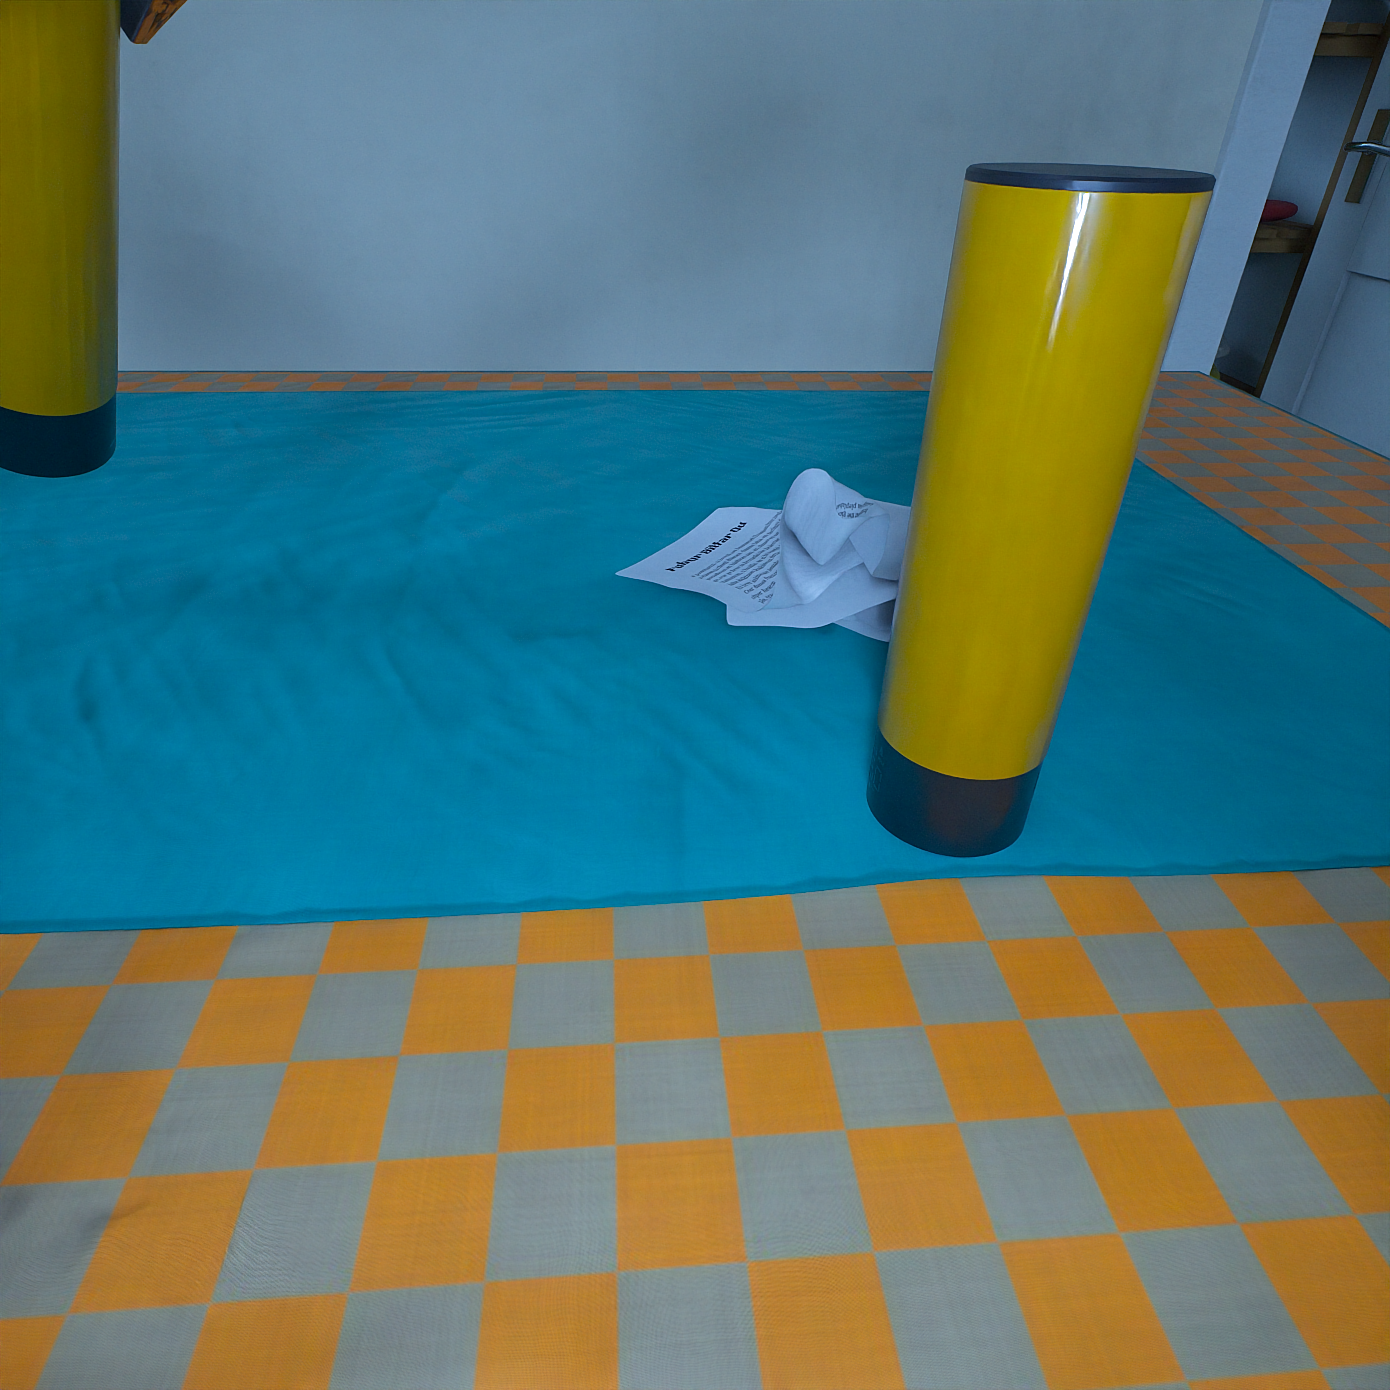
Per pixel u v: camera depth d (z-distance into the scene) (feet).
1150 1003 0.750
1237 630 1.289
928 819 0.871
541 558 1.444
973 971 0.774
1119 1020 0.736
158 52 2.564
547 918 0.815
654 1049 0.705
